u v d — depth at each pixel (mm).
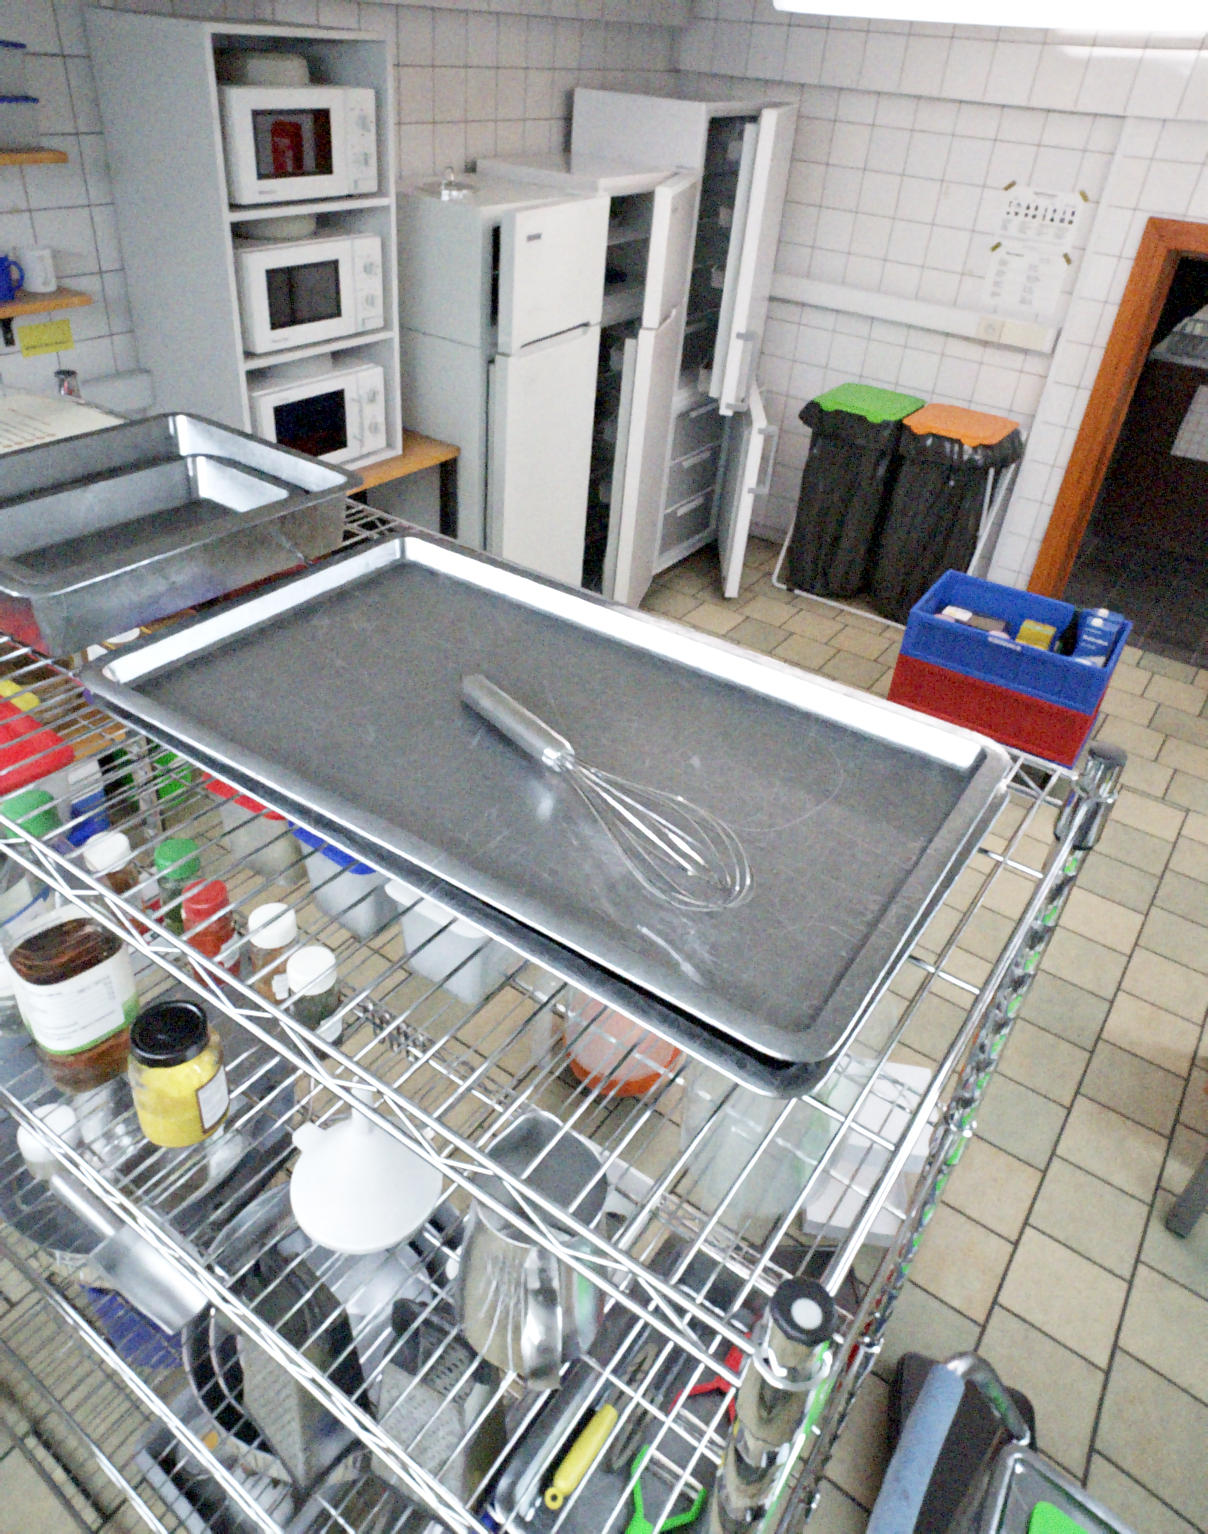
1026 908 631
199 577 855
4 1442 1787
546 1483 999
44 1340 1760
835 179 4288
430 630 818
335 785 648
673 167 3708
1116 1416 1930
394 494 3686
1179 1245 2209
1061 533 4281
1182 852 3309
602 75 4077
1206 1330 2071
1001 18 2414
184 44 2373
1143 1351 2027
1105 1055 2615
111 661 714
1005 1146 2378
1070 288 3968
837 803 668
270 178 2590
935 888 580
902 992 2742
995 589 3661
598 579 4443
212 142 2446
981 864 3194
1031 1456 1082
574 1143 744
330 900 1068
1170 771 3683
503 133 3764
